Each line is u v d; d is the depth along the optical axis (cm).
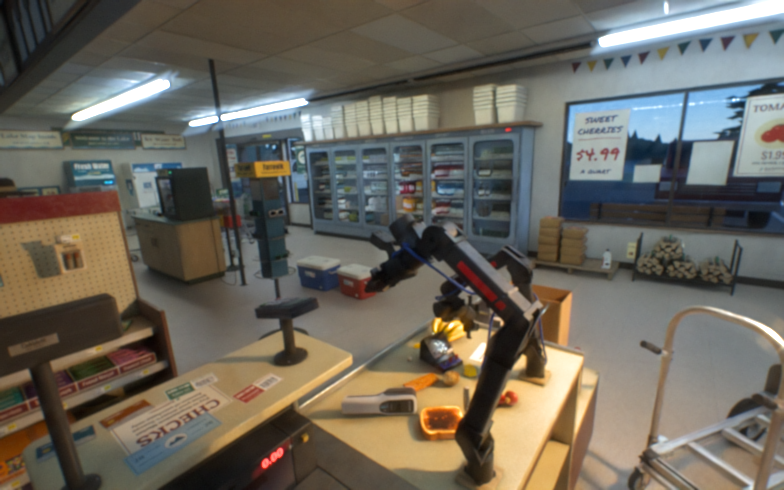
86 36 339.1
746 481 146.7
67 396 150.8
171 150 1047.3
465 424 79.9
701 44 409.2
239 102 726.7
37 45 393.1
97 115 827.7
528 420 102.3
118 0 269.7
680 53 422.1
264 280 513.4
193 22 318.2
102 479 61.7
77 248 155.7
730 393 240.9
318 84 587.5
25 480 139.7
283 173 298.1
